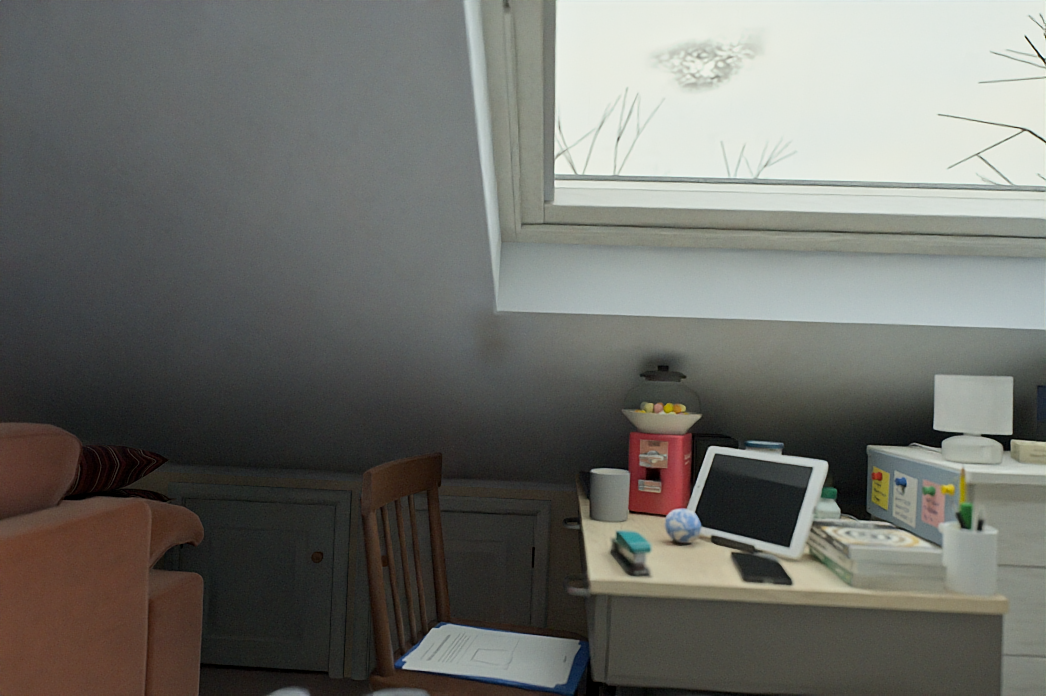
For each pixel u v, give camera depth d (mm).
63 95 1041
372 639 2304
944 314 1414
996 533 1011
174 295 1479
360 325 1536
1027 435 1794
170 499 2145
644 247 1487
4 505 1146
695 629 1022
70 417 2059
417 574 1507
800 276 1452
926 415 1734
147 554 1322
